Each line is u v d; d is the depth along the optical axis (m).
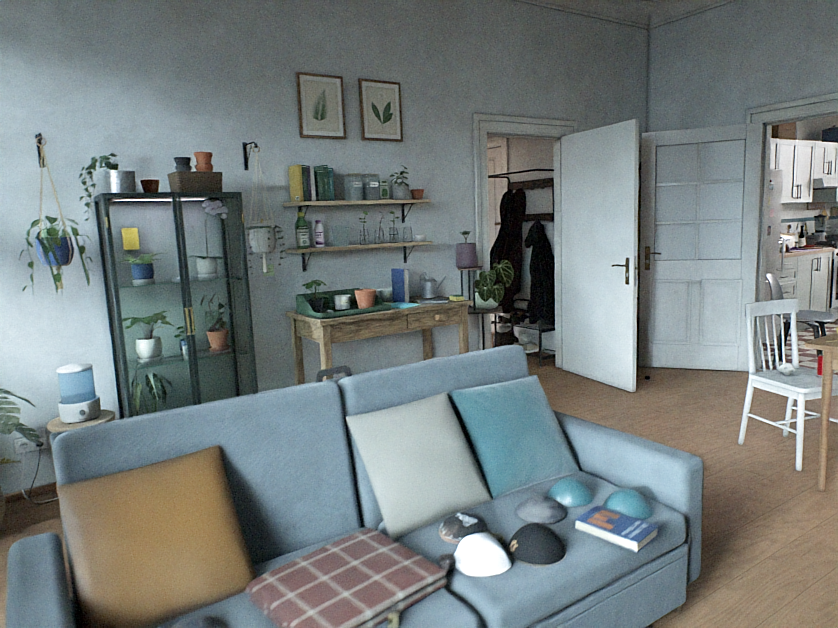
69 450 1.622
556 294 5.592
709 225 5.195
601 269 4.964
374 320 3.794
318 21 3.966
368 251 4.343
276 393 1.960
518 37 4.905
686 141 5.145
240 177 3.789
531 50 4.995
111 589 1.473
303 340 4.134
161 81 3.486
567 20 5.182
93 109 3.314
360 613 1.449
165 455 1.745
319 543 1.887
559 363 5.663
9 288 3.185
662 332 5.452
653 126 5.851
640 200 5.780
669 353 5.456
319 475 1.985
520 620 1.578
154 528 1.557
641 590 1.883
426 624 1.480
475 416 2.229
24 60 3.123
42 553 1.602
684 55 5.507
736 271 5.157
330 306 4.052
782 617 2.092
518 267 5.930
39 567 1.534
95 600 1.461
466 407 2.251
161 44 3.467
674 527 1.938
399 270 4.149
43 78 3.175
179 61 3.528
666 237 5.334
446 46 4.533
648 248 5.382
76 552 1.507
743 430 3.611
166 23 3.470
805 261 6.724
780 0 4.794
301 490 1.947
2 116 3.096
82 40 3.254
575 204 5.187
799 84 4.750
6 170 3.127
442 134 4.593
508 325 6.207
